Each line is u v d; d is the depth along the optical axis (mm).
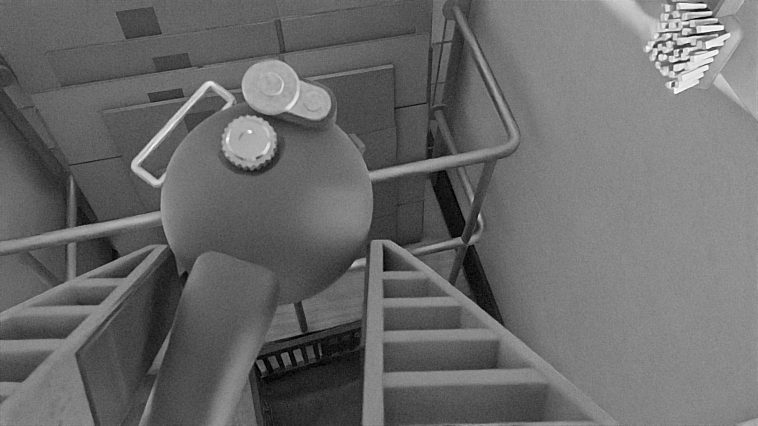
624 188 628
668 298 590
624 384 713
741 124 453
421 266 121
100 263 1181
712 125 483
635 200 612
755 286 472
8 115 871
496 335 95
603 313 729
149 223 686
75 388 93
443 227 1273
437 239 1257
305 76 877
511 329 1085
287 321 1146
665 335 608
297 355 1172
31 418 82
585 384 821
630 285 655
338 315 1157
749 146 449
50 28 746
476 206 872
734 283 495
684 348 581
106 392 102
